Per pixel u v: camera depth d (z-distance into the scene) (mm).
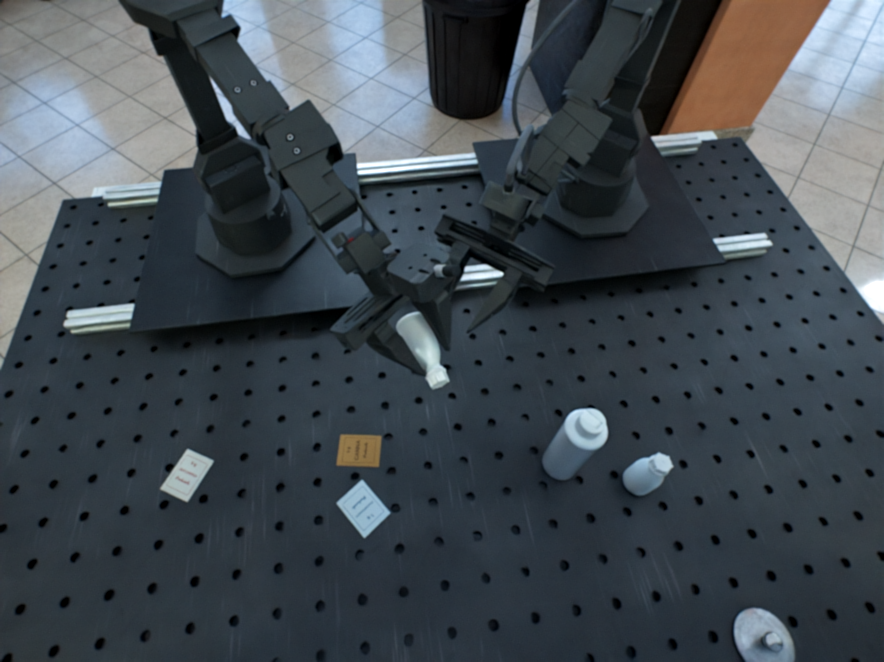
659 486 679
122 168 2286
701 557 631
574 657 572
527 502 666
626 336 810
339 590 607
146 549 630
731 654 575
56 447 701
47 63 2752
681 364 782
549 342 802
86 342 795
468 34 2103
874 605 603
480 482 679
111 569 617
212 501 663
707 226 946
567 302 846
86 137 2405
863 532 649
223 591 605
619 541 640
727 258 896
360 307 522
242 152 743
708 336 811
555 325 820
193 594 603
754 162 1048
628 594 607
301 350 790
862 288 1943
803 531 649
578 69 583
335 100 2587
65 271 873
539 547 635
